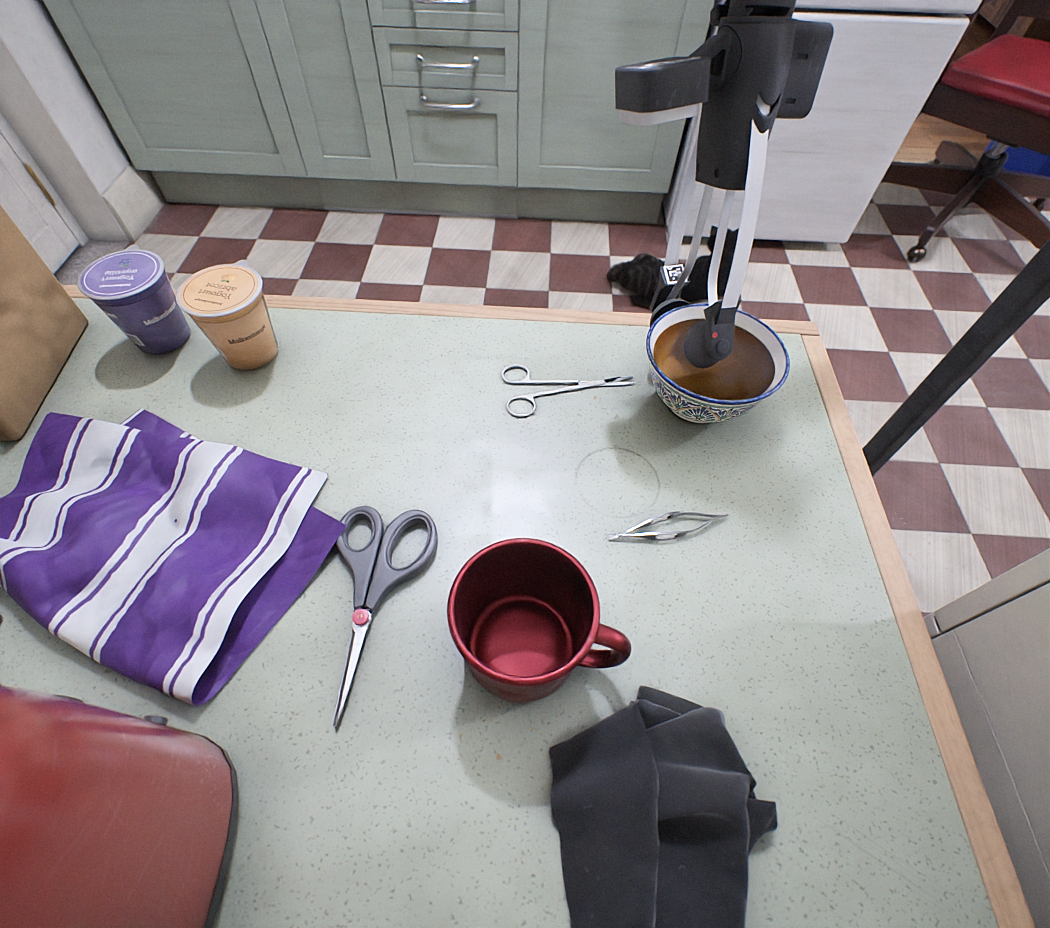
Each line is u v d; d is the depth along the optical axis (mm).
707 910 299
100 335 561
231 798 320
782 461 484
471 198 1949
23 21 1469
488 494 461
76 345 553
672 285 489
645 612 405
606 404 518
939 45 1406
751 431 502
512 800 337
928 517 1319
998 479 1383
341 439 491
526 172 1798
